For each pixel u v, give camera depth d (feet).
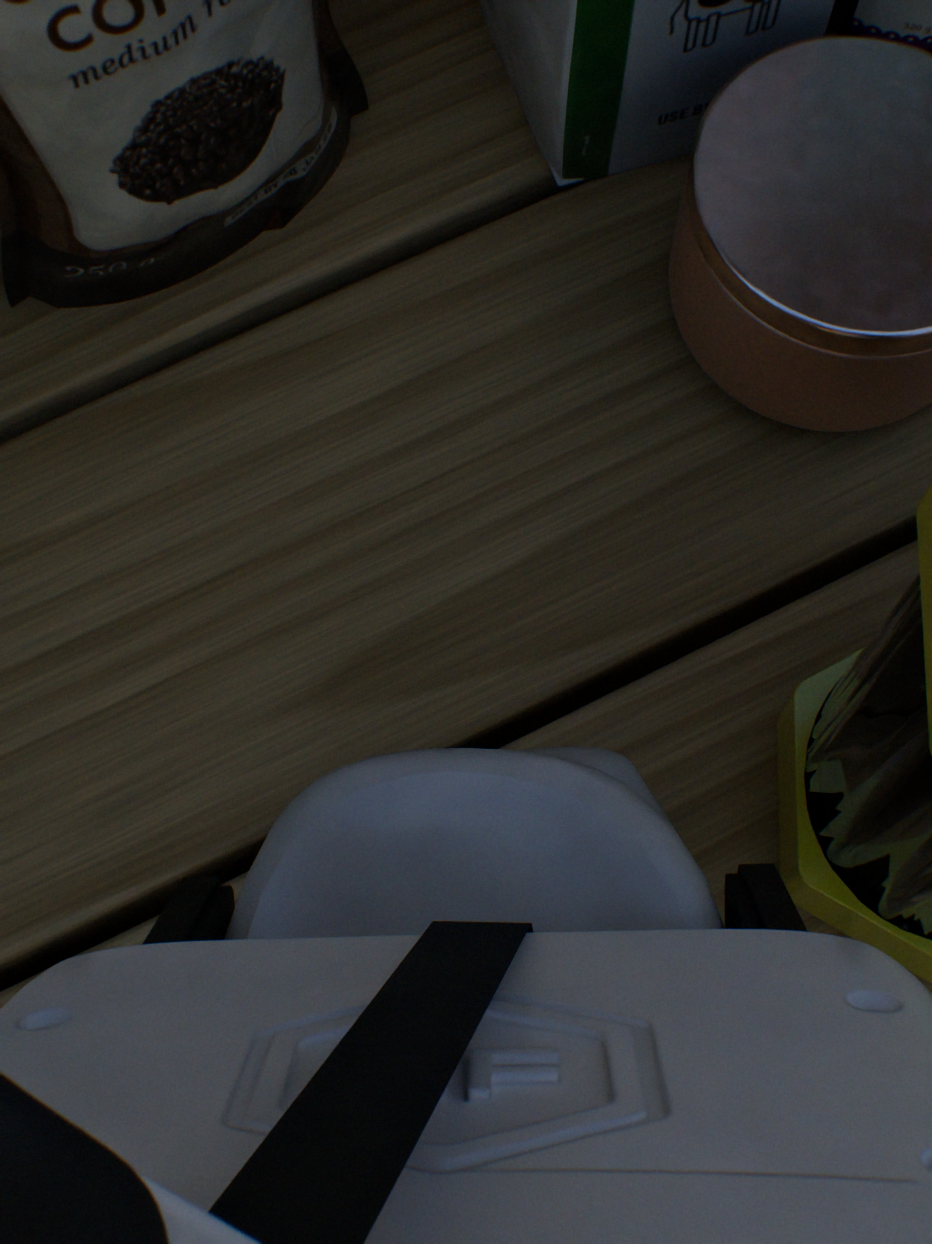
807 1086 0.509
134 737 1.327
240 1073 0.527
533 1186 0.446
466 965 0.591
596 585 1.366
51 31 1.081
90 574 1.365
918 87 1.276
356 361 1.421
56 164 1.207
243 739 1.327
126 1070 0.534
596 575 1.369
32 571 1.365
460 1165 0.463
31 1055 0.553
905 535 1.441
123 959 0.634
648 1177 0.450
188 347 1.449
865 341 1.220
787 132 1.263
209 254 1.421
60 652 1.346
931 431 1.408
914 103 1.272
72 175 1.224
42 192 1.262
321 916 0.807
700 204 1.244
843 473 1.396
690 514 1.385
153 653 1.346
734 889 0.835
